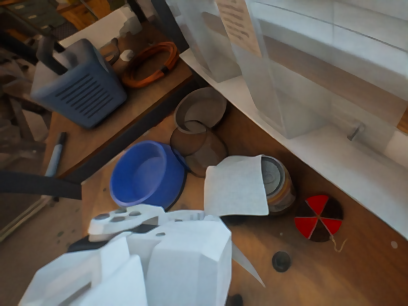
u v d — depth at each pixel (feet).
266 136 1.292
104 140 1.363
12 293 3.186
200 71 1.217
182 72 1.723
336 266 0.744
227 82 1.100
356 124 0.619
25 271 3.335
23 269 3.364
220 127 1.412
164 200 1.031
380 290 0.676
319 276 0.733
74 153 1.331
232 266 0.815
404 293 0.663
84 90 1.297
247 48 0.545
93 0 5.866
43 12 11.785
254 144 1.270
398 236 0.765
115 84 1.474
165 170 1.073
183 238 0.244
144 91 1.665
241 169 0.711
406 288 0.669
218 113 1.489
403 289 0.669
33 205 3.974
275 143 1.246
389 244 0.754
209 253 0.221
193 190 1.124
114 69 2.079
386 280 0.688
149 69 1.886
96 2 5.948
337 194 0.959
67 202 4.031
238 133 1.350
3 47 1.933
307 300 0.694
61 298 0.196
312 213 0.899
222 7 0.501
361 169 0.653
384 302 0.658
